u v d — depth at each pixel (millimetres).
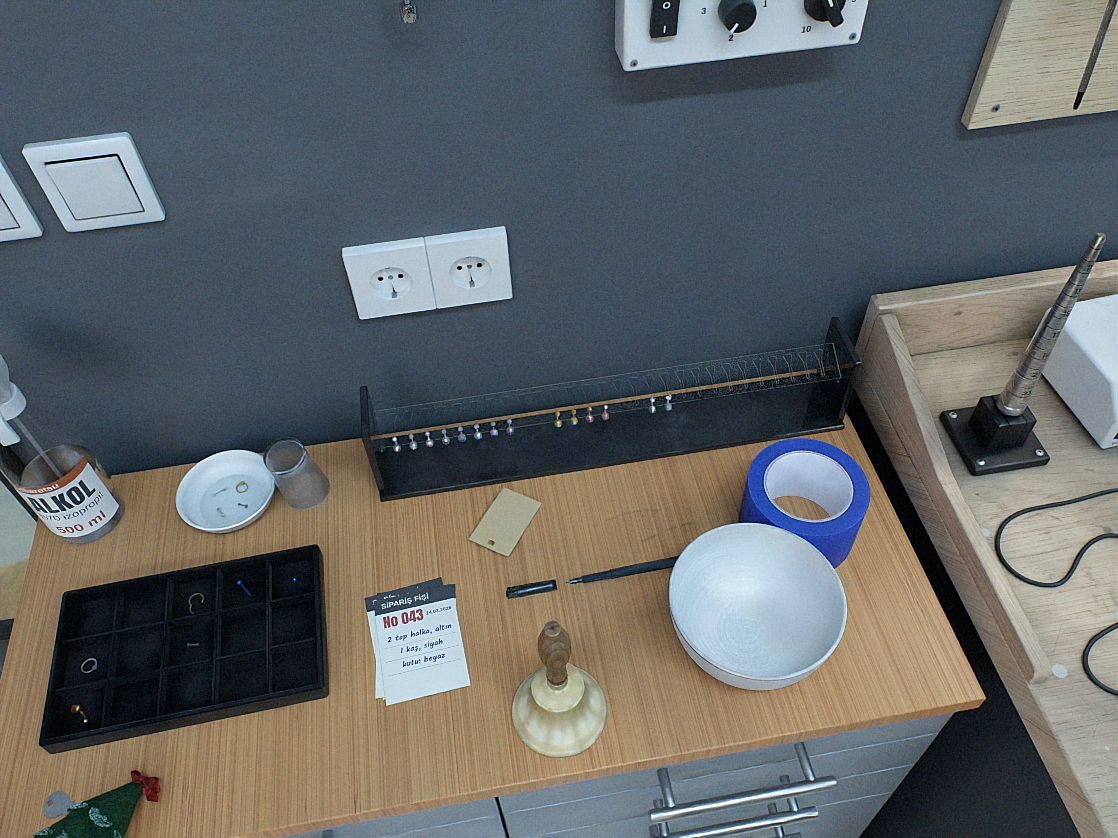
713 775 866
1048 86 807
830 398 986
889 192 891
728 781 887
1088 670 778
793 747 841
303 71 700
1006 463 908
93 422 947
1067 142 880
